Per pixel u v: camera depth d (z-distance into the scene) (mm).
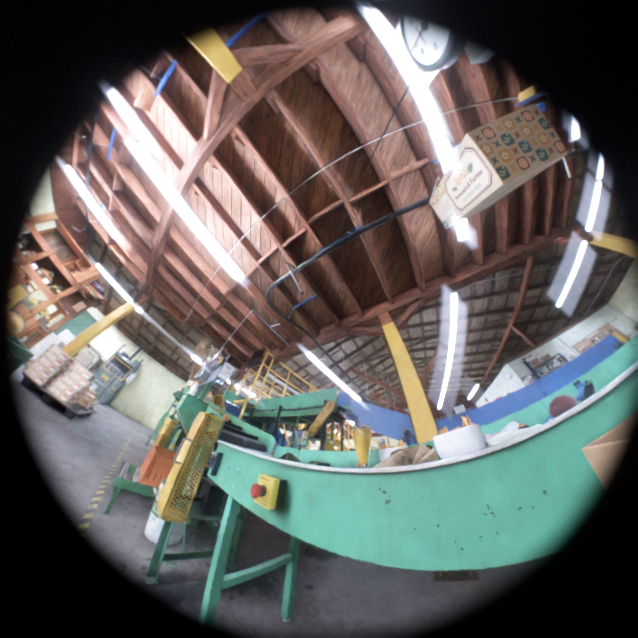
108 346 2294
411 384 1243
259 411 2328
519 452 100
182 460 367
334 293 2513
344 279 2296
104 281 2029
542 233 977
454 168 261
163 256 1753
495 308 3211
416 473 184
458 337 4702
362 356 6334
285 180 1372
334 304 2666
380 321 2177
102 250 1552
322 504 210
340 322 2814
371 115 772
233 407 2400
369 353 6402
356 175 1307
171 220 1321
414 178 1235
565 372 405
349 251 2014
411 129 754
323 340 2765
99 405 1343
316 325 2983
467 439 195
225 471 386
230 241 1914
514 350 3575
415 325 5022
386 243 1877
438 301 4055
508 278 2450
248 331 3228
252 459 389
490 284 2851
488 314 3320
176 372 4431
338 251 2048
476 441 183
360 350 5835
